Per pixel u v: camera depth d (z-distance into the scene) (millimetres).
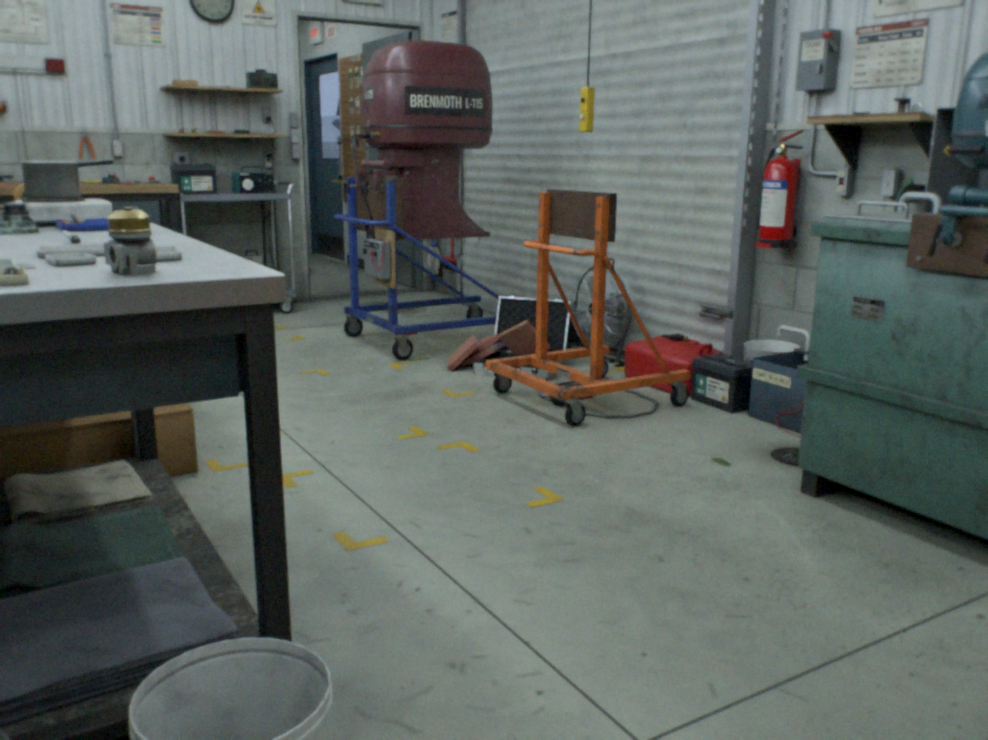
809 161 3805
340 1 6247
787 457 3235
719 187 4198
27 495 2392
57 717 1503
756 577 2317
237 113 6047
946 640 2022
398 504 2780
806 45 3683
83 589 1834
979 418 2305
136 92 5692
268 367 1494
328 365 4589
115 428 2869
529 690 1821
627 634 2036
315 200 9523
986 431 2313
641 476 3039
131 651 1608
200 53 5841
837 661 1934
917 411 2479
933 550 2485
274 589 1591
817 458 2804
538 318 4000
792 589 2254
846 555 2449
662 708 1765
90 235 2105
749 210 4075
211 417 3674
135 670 1587
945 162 2939
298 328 5548
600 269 3569
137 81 5681
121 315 1355
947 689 1835
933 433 2445
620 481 2991
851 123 3414
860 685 1847
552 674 1877
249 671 1470
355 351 4918
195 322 1416
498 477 3019
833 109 3700
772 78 3954
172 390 1526
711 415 3760
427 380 4302
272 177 6010
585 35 4997
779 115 3943
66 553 2090
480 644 1990
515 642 1999
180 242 1959
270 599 1592
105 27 5496
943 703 1788
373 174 4647
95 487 2500
